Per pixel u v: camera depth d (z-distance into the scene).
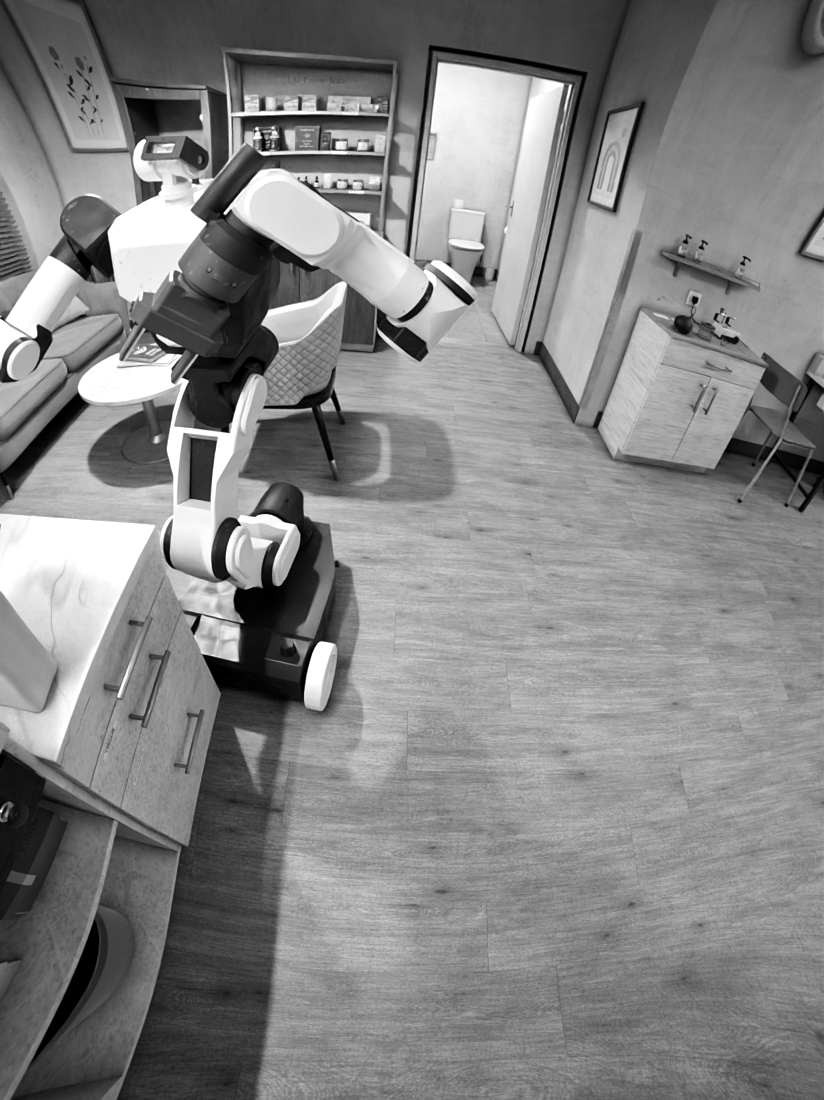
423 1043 0.762
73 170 2.291
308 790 1.191
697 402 2.097
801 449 2.713
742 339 2.210
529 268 3.055
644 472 2.449
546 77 2.023
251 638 1.296
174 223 0.582
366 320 2.925
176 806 0.920
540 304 3.153
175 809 0.913
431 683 1.465
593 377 2.491
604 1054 0.768
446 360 3.168
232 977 0.815
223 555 0.973
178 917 0.891
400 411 2.604
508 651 1.574
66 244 0.616
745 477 2.592
